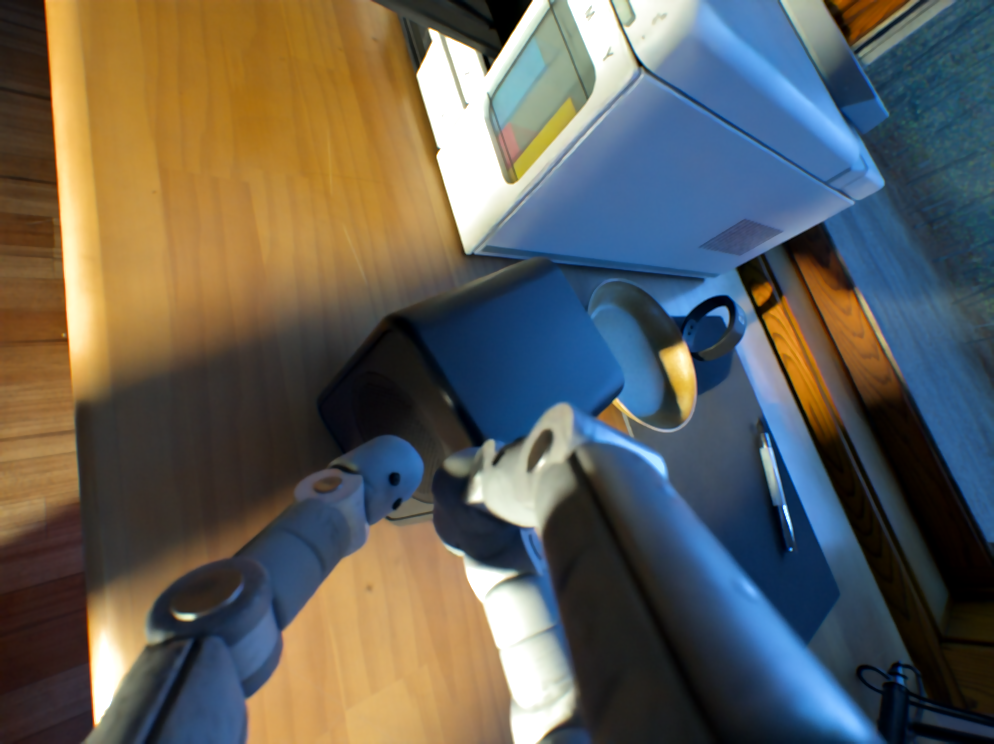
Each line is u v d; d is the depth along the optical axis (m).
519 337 0.166
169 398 0.193
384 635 0.210
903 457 0.670
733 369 0.525
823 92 0.346
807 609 0.434
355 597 0.209
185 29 0.261
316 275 0.255
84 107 0.214
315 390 0.231
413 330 0.139
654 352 0.426
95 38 0.228
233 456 0.200
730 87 0.233
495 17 0.316
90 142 0.211
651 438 0.382
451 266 0.320
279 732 0.176
